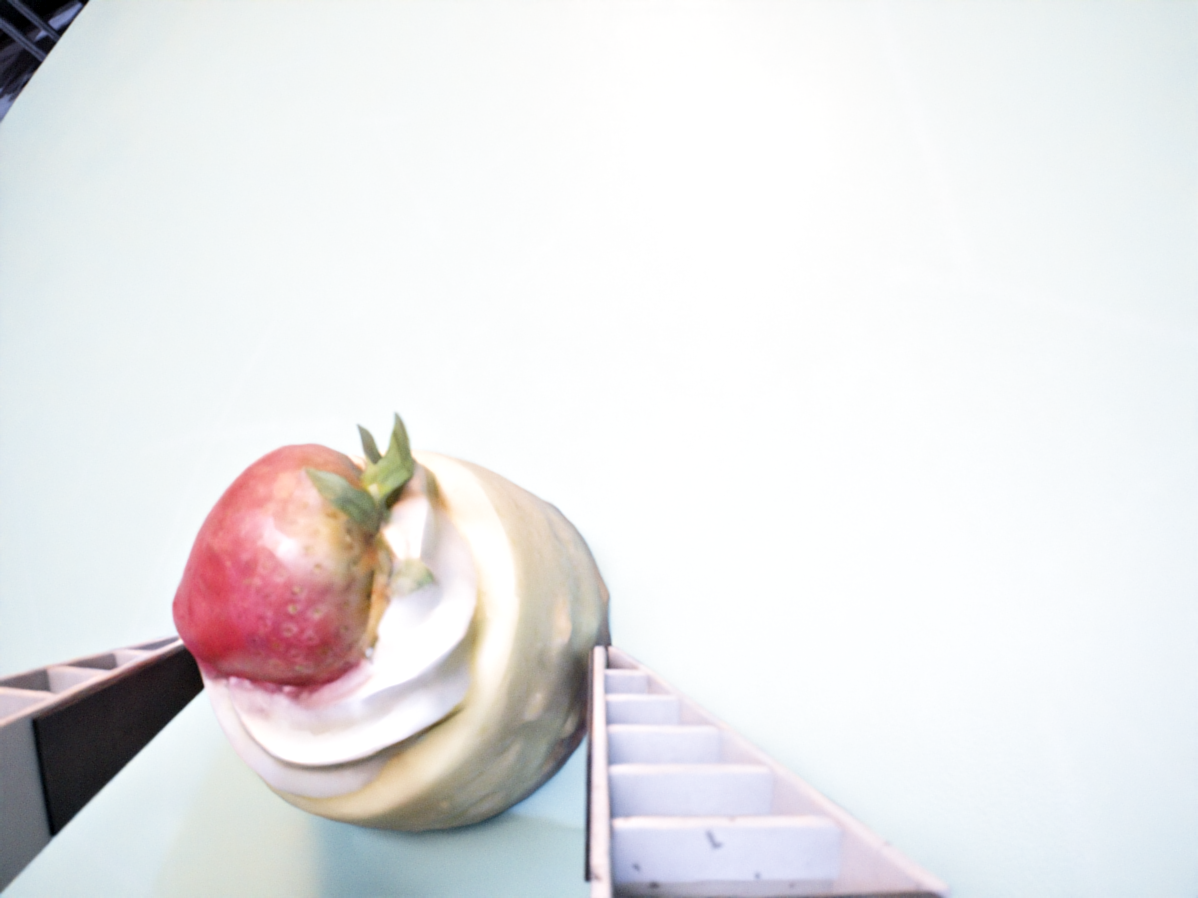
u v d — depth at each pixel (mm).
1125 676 112
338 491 119
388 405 208
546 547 140
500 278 210
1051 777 111
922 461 141
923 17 185
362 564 119
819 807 76
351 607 115
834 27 197
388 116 273
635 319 184
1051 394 135
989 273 150
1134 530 120
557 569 140
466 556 129
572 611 139
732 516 153
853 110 182
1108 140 150
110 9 572
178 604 126
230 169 314
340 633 115
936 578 132
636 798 86
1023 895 106
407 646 117
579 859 138
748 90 200
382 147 266
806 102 190
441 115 258
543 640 130
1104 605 118
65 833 199
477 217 225
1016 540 128
